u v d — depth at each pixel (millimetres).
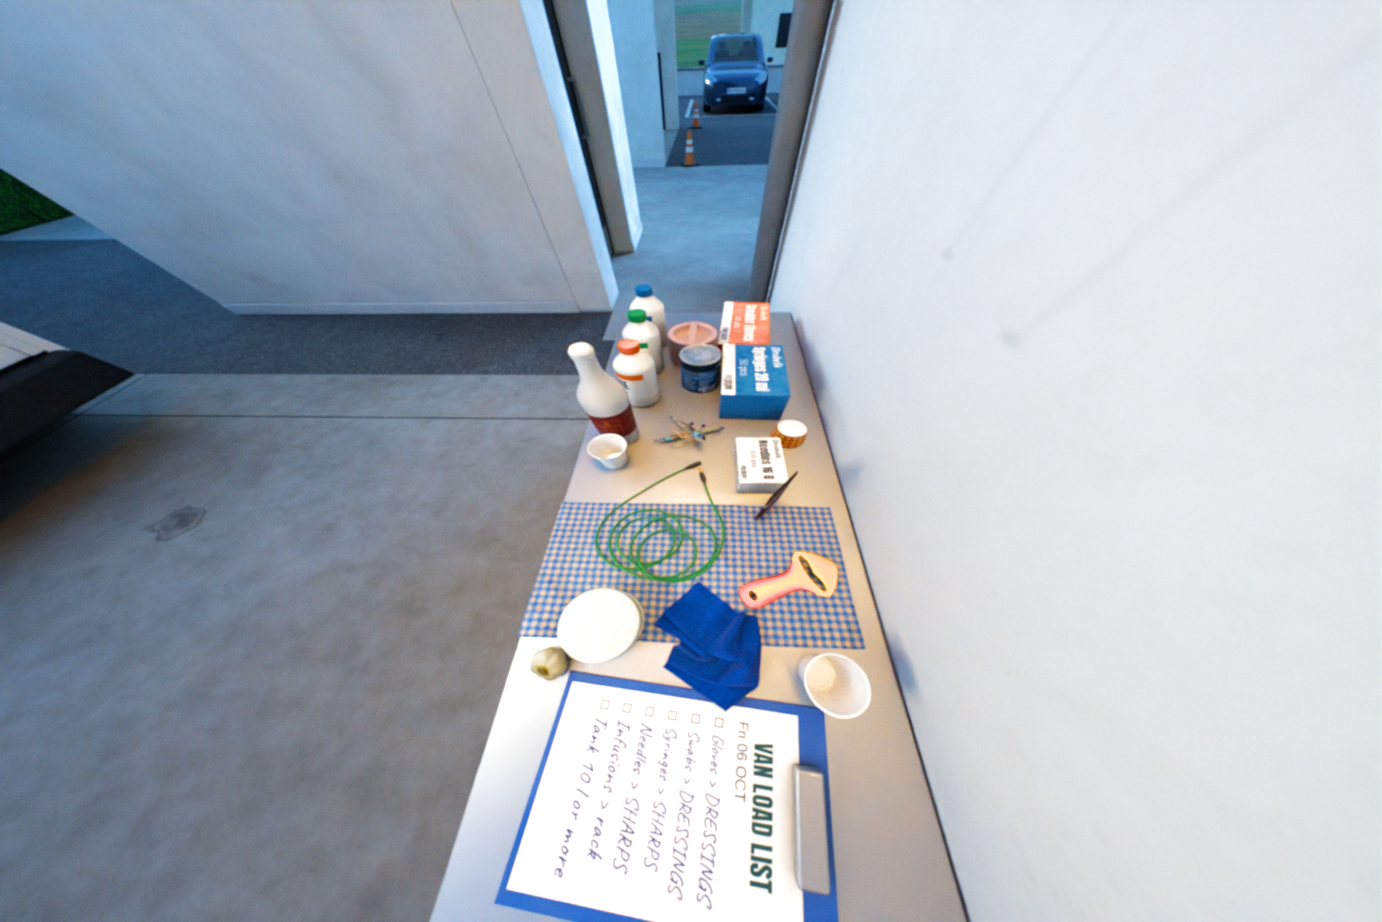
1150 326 190
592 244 2011
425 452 1658
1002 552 280
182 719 1010
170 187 1784
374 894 791
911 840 333
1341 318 133
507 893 316
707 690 410
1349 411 131
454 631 1144
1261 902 149
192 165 1687
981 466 303
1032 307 259
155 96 1451
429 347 2245
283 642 1136
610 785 360
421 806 881
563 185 1722
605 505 583
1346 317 132
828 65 716
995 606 285
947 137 354
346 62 1341
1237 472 158
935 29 377
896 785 357
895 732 385
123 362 2225
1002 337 284
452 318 2480
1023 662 260
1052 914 235
